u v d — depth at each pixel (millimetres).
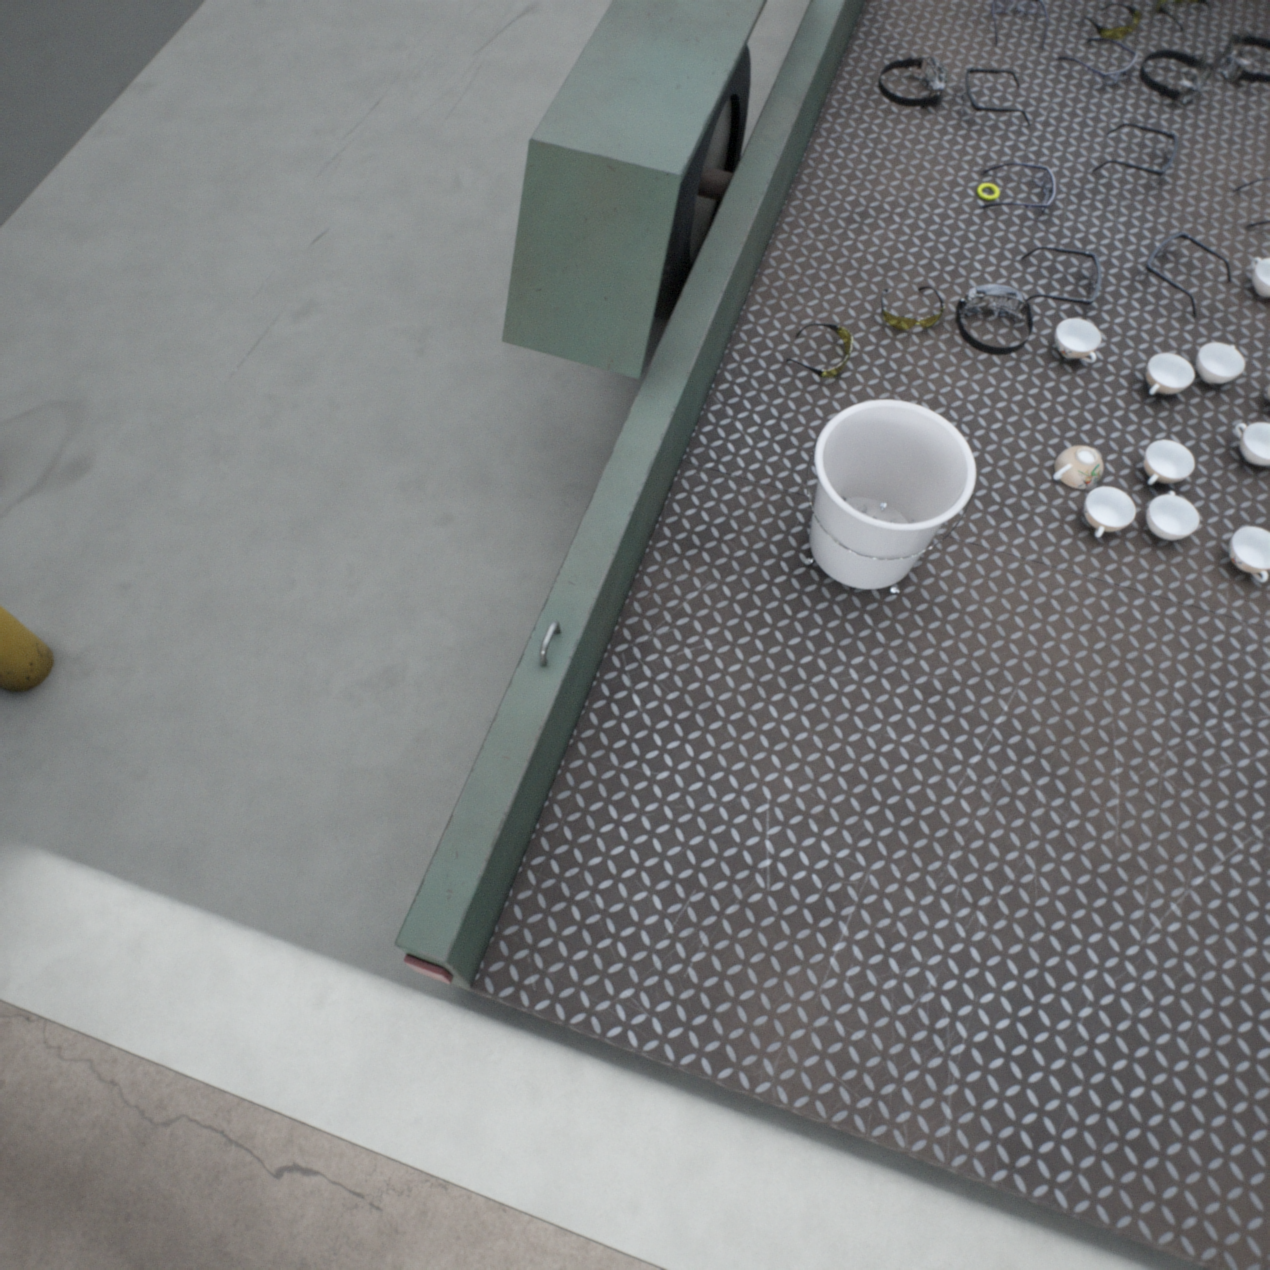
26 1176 1580
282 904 1776
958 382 2168
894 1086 1533
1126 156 2507
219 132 2709
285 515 2150
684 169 1665
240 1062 1658
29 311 2408
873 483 1986
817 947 1625
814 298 2277
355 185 2620
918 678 1846
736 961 1614
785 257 2335
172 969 1724
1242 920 1652
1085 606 1919
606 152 1677
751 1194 1578
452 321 2407
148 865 1805
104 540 2116
